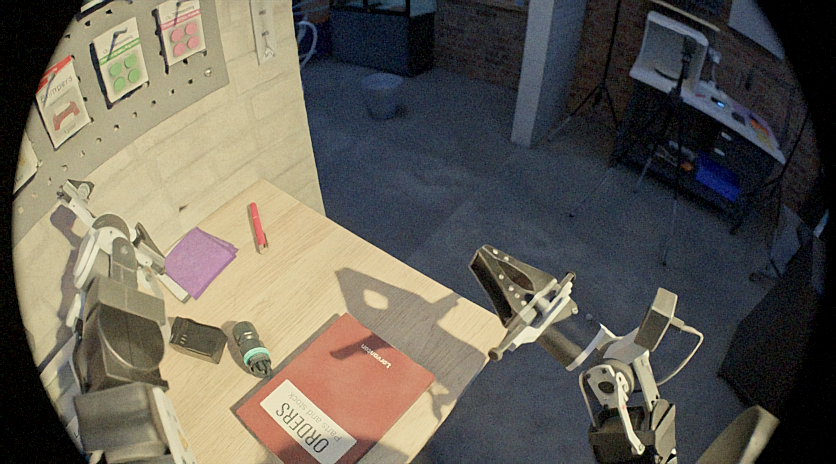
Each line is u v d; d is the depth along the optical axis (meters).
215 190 0.662
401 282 0.569
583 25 2.346
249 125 0.664
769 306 1.065
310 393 0.421
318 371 0.444
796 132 1.504
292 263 0.590
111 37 0.300
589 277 1.688
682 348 1.367
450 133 2.559
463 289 1.648
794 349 0.790
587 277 1.689
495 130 2.608
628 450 0.268
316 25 3.426
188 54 0.447
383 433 0.393
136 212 0.515
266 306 0.530
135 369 0.172
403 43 2.981
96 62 0.320
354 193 2.095
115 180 0.453
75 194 0.256
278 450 0.362
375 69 3.438
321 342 0.474
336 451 0.369
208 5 0.439
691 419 1.104
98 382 0.148
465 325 0.517
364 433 0.388
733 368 1.127
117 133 0.413
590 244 1.841
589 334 0.318
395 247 1.817
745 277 1.636
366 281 0.569
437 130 2.584
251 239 0.626
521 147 2.461
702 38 1.384
